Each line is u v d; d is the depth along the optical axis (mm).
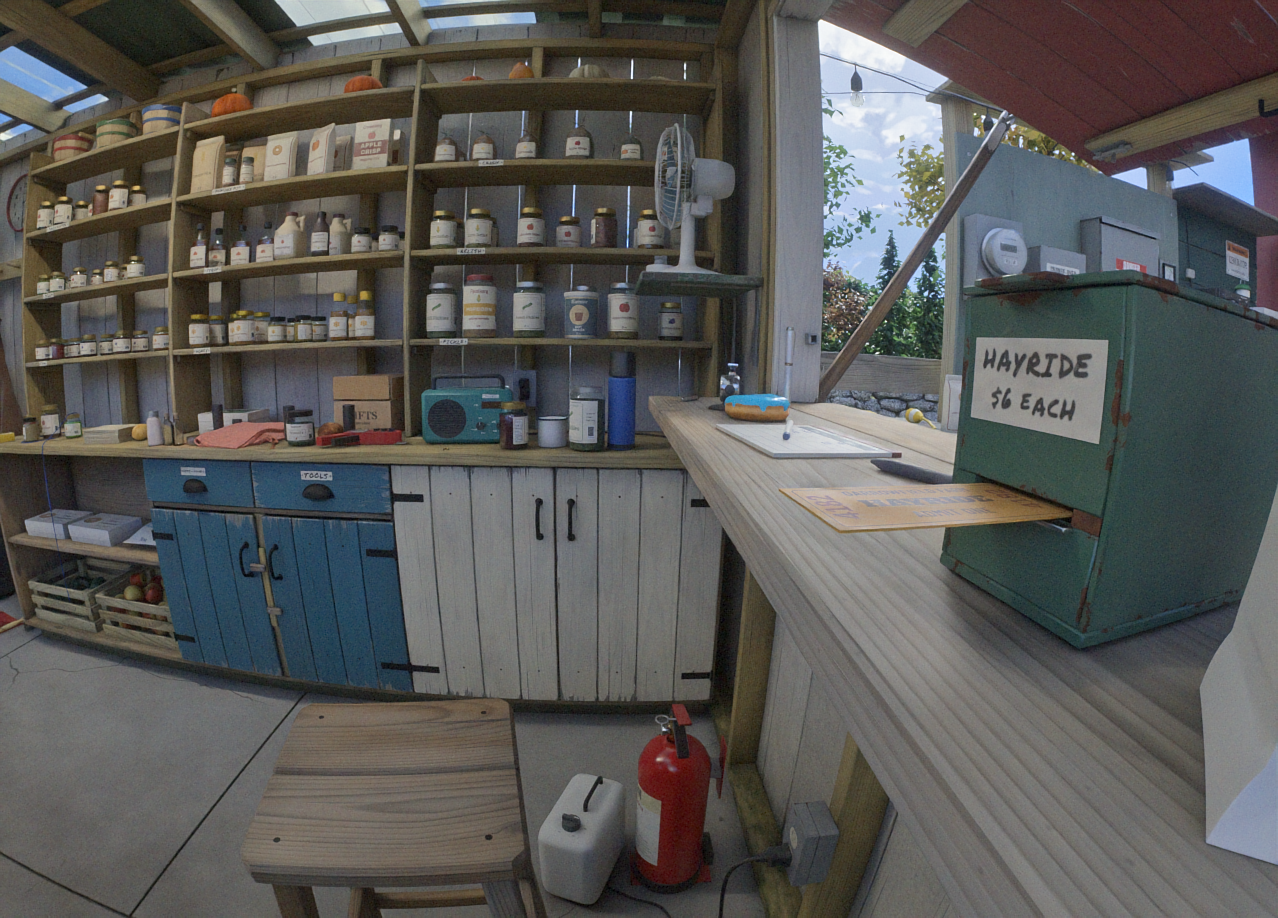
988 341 204
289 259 1534
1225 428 146
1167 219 1739
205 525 1433
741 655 1333
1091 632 152
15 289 1728
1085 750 108
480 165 1517
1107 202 1722
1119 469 141
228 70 1653
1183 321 135
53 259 1600
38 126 1457
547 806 1269
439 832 473
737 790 1293
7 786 838
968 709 134
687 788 951
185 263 1575
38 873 659
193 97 1614
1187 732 103
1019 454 188
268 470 1411
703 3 1640
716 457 509
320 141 1490
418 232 1610
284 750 553
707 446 568
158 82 1622
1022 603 182
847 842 695
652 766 974
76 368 1825
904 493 195
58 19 1022
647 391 1966
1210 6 465
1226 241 1870
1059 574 165
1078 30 700
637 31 1730
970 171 1131
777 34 993
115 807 940
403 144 1643
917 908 552
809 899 734
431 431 1529
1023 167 1693
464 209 1826
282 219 1789
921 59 1024
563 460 1426
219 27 1285
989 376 204
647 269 1324
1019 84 947
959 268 1757
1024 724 123
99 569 1893
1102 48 707
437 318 1607
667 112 1703
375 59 1632
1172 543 150
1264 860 56
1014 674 148
